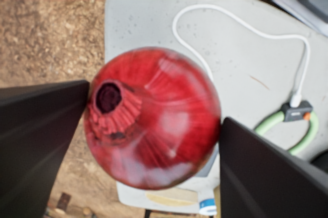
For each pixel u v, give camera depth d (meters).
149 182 0.064
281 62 0.171
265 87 0.195
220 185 0.065
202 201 0.432
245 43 0.162
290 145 0.268
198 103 0.063
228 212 0.054
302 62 0.167
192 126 0.061
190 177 0.072
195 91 0.063
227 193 0.058
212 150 0.072
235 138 0.063
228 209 0.055
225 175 0.063
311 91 0.192
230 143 0.066
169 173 0.063
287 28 0.145
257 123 0.235
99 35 0.858
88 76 1.032
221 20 0.150
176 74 0.063
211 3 0.140
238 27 0.152
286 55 0.165
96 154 0.066
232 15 0.143
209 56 0.175
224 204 0.058
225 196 0.059
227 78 0.191
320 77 0.176
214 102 0.069
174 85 0.060
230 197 0.056
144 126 0.053
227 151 0.066
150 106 0.053
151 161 0.059
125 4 0.144
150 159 0.059
